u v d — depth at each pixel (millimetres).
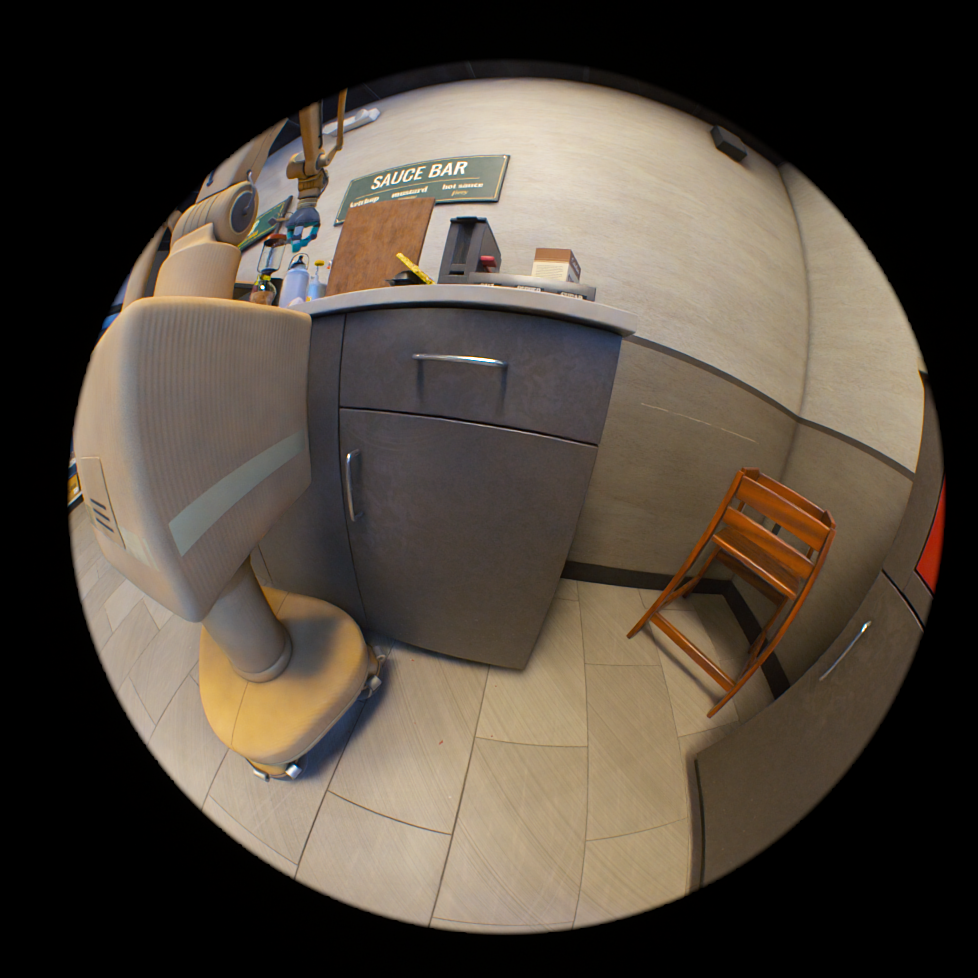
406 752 452
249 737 189
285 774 212
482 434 422
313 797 233
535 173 513
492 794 383
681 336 737
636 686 709
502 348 366
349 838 165
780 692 501
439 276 508
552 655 822
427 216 405
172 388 83
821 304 389
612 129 293
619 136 316
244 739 179
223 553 173
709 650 825
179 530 110
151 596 91
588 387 374
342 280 457
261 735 209
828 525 378
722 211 417
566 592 1117
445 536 508
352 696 412
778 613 662
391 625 656
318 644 447
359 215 369
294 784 239
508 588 542
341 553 571
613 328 324
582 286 369
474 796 373
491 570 528
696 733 502
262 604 339
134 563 72
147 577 81
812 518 398
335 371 400
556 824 303
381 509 503
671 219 522
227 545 181
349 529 536
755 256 479
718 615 1013
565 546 486
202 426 133
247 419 203
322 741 395
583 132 340
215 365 130
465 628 614
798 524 438
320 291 657
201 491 141
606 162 432
